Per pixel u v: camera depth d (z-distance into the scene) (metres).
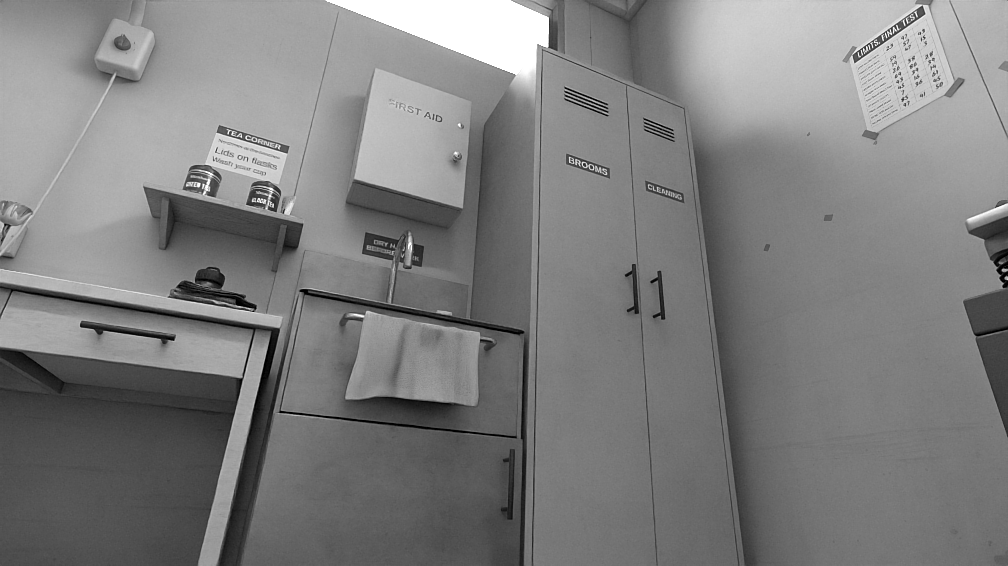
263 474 0.979
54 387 1.188
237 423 0.978
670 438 1.416
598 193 1.628
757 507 1.529
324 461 1.030
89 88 1.542
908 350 1.251
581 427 1.314
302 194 1.703
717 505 1.404
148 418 1.323
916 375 1.225
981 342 0.585
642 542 1.273
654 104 1.907
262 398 1.446
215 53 1.748
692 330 1.591
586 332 1.423
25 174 1.397
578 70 1.795
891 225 1.347
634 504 1.301
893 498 1.216
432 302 1.753
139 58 1.574
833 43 1.620
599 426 1.337
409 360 1.119
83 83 1.539
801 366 1.494
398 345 1.113
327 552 0.978
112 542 1.212
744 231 1.789
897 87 1.407
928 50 1.353
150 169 1.534
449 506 1.099
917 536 1.158
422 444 1.120
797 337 1.525
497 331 1.310
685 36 2.332
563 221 1.528
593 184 1.632
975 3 1.275
